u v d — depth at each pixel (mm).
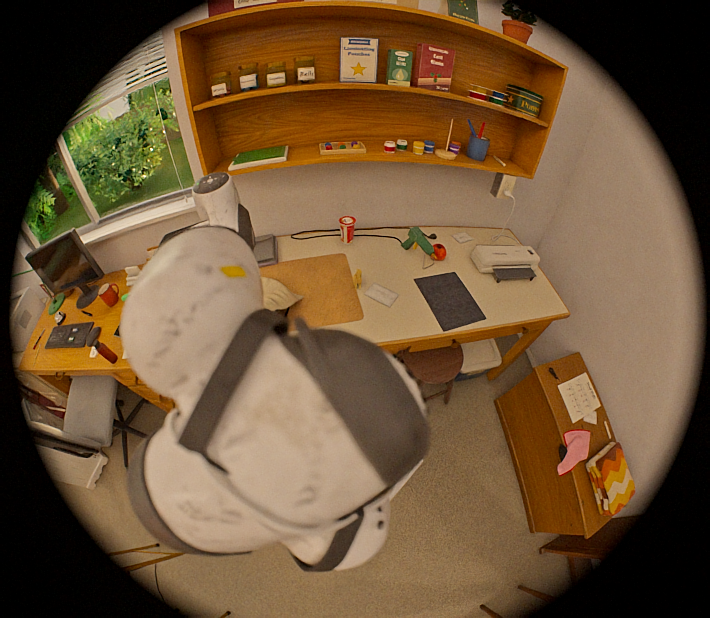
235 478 96
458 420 1382
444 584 790
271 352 132
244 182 898
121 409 1247
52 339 698
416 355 1140
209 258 136
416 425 119
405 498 1117
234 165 680
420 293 941
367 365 126
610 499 550
